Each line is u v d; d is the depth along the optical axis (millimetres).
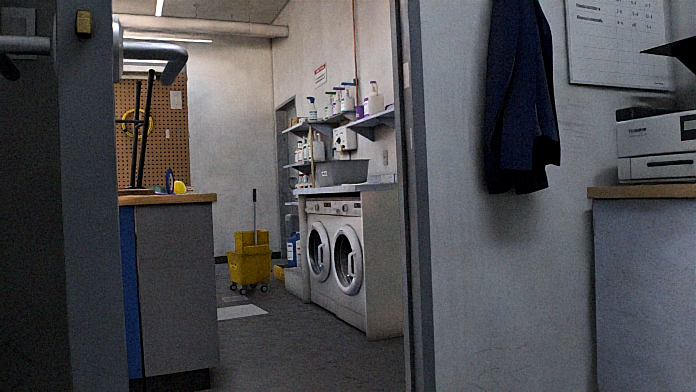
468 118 1543
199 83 6959
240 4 6526
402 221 1520
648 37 1836
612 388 1607
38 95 1115
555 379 1663
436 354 1492
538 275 1638
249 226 7197
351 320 3404
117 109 3216
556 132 1447
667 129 1447
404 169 1511
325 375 2515
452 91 1523
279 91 7059
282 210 7286
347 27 4799
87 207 422
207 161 6990
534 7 1475
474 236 1546
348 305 3436
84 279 420
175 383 2325
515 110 1425
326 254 3753
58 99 414
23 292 1099
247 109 7204
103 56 428
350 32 4739
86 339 420
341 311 3565
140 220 2277
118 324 430
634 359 1530
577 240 1703
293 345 3048
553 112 1494
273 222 7327
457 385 1518
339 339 3137
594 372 1730
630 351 1543
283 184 7296
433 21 1501
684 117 1396
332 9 5129
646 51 1675
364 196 3074
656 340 1460
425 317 1472
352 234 3251
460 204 1528
